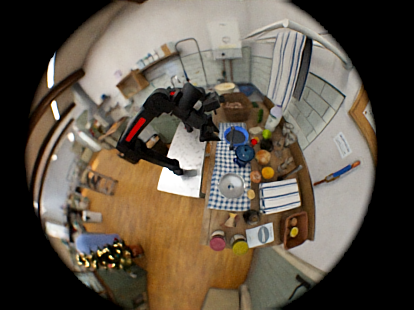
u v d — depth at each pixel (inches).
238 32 14.22
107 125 82.49
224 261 25.91
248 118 26.91
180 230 41.27
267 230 10.82
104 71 29.19
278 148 19.16
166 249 34.64
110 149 123.56
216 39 19.11
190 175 23.39
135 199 58.57
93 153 168.74
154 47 26.06
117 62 27.58
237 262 23.76
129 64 32.11
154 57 29.33
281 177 14.20
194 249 33.31
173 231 41.42
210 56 31.90
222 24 12.25
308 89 7.59
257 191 15.89
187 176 23.43
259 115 24.99
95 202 66.70
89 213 39.72
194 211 46.45
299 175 13.44
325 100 4.58
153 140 59.04
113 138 81.45
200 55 30.75
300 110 12.02
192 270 24.66
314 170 9.36
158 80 46.45
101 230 42.88
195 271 24.06
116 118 79.48
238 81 42.82
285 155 17.60
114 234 39.39
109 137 78.82
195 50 29.77
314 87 5.89
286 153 17.74
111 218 51.16
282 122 20.25
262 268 11.88
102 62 21.82
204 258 29.08
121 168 83.82
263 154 17.40
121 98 52.04
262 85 28.04
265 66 20.01
